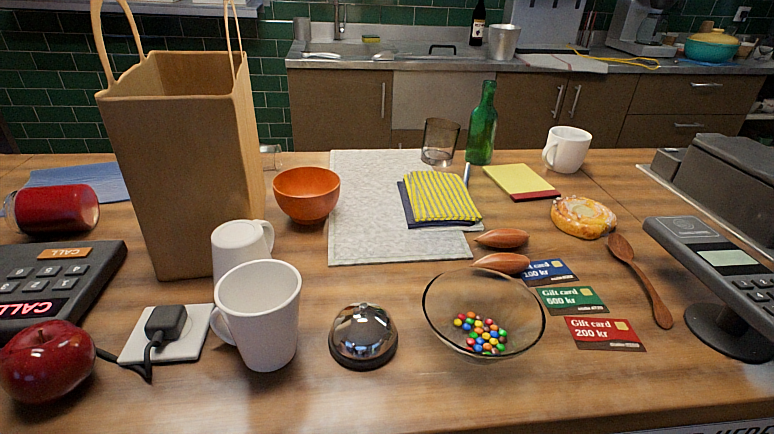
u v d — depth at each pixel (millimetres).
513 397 452
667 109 2283
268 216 734
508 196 838
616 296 598
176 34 2300
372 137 2143
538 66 2032
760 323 462
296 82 1949
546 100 2161
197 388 444
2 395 428
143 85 591
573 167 929
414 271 624
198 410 423
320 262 632
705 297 606
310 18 2345
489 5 2431
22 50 2249
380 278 607
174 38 2309
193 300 553
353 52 2324
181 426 408
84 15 2200
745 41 2510
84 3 2005
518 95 2126
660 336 537
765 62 2344
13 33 2202
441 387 458
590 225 714
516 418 431
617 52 2426
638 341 526
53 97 2389
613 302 587
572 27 2363
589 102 2199
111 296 552
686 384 477
